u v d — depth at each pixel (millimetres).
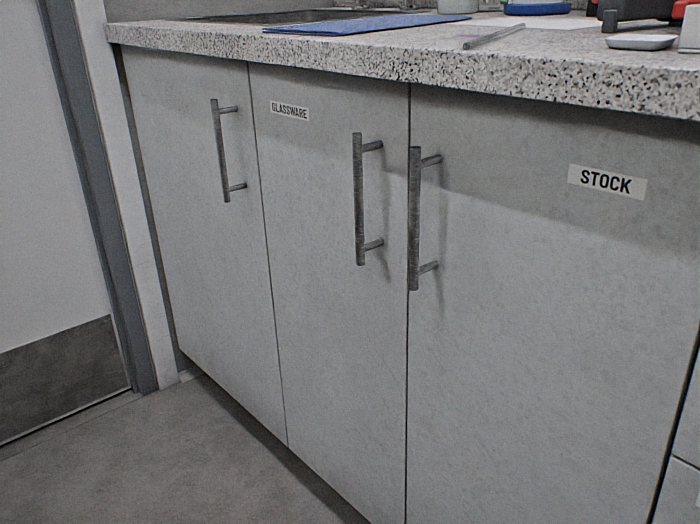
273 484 1248
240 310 1169
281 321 1048
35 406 1394
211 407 1483
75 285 1367
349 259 829
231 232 1090
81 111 1214
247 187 989
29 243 1272
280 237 957
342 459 1036
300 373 1055
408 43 623
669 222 473
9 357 1319
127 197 1328
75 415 1472
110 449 1360
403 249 733
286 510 1186
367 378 890
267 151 905
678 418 533
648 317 513
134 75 1205
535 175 555
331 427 1029
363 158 737
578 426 610
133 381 1527
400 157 686
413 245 653
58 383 1414
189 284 1340
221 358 1332
